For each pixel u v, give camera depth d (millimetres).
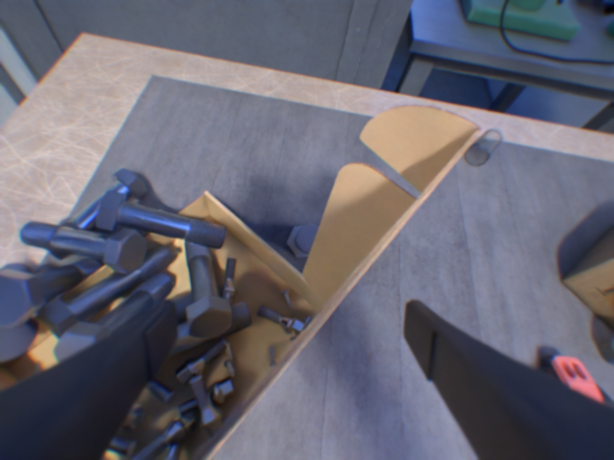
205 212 405
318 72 782
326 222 228
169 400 302
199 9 689
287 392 327
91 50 552
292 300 373
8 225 381
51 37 778
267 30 710
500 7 731
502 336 383
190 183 438
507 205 487
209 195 377
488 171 518
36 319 295
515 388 59
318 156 490
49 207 398
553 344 386
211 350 319
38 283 251
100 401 62
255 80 564
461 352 72
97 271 319
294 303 371
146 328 83
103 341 74
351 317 373
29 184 411
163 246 359
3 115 1041
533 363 372
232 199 433
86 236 315
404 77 815
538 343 384
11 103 991
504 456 56
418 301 100
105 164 437
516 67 715
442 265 422
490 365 66
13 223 383
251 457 297
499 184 507
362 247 216
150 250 353
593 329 402
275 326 356
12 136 444
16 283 236
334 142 509
